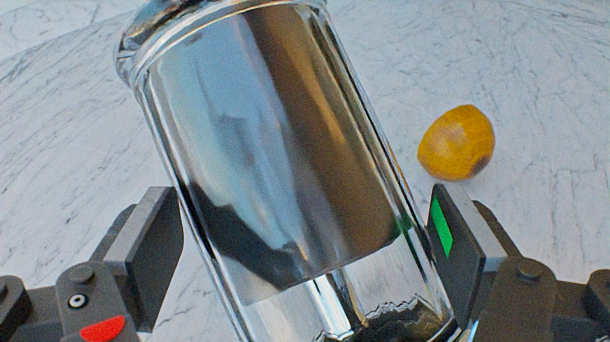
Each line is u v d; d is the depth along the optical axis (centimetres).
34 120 34.7
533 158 32.0
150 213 10.3
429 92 37.5
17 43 45.0
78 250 25.7
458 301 9.9
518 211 28.4
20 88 38.2
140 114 35.0
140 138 33.0
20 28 47.8
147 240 9.6
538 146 33.0
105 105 36.0
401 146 32.7
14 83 38.9
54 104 36.2
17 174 30.2
